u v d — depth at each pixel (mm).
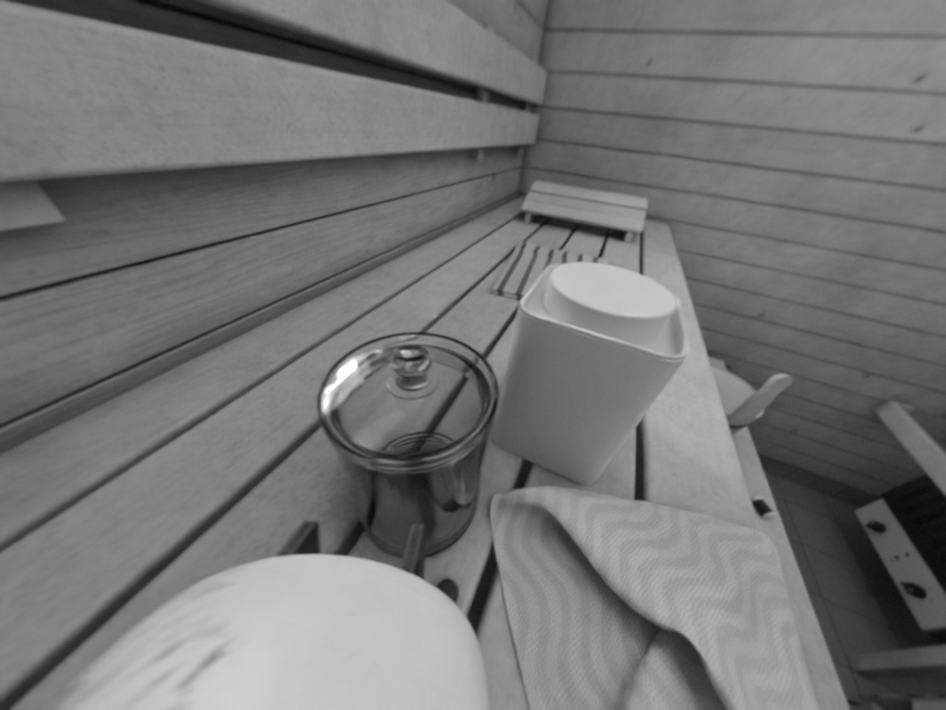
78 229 237
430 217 689
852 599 1075
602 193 879
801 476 1400
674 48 831
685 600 165
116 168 217
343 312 425
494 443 275
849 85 746
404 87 437
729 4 753
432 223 705
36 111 181
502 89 711
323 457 250
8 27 165
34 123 182
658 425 310
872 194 828
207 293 332
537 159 1120
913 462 1159
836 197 859
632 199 855
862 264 913
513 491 223
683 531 208
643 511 216
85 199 235
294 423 273
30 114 180
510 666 163
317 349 357
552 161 1103
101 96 201
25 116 178
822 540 1231
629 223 805
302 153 334
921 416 1065
